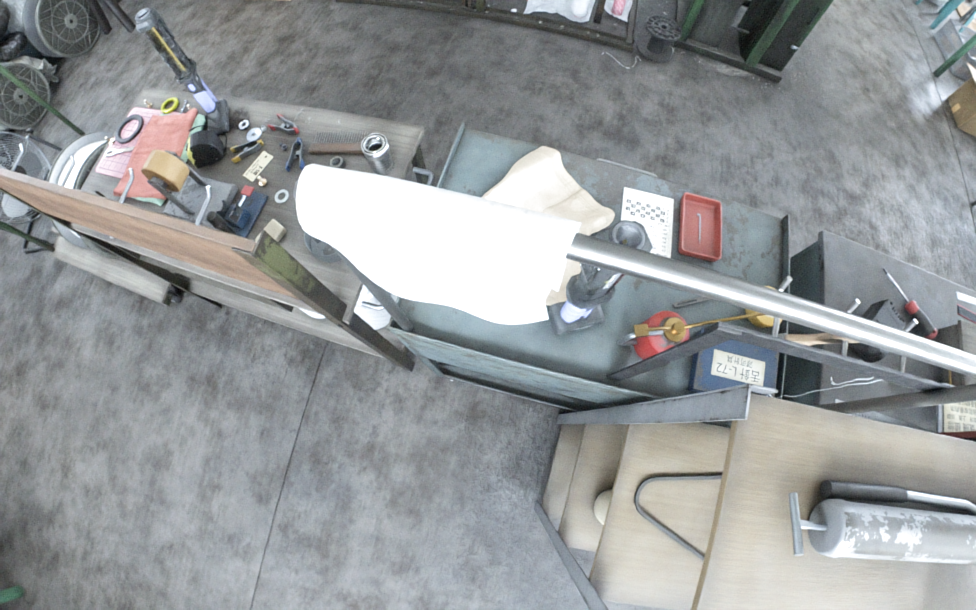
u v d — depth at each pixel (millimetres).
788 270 764
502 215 259
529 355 728
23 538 1232
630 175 843
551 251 259
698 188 1818
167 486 1370
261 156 902
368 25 2107
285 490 1399
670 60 2069
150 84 2005
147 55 2089
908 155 1968
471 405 1519
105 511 1313
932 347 243
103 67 2076
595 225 753
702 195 834
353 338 1362
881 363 728
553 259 262
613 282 514
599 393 792
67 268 1642
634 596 622
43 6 1712
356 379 1536
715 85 2027
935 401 339
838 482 345
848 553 295
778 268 788
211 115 890
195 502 1360
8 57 1746
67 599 1173
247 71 2009
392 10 2148
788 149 1917
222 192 849
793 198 1824
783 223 816
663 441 707
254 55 2048
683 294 767
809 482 360
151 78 2021
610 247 261
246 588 1271
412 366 1533
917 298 776
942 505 332
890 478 357
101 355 1519
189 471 1396
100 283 1622
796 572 331
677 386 715
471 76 1985
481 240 263
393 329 715
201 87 815
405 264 320
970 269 1744
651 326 665
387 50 2041
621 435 1044
